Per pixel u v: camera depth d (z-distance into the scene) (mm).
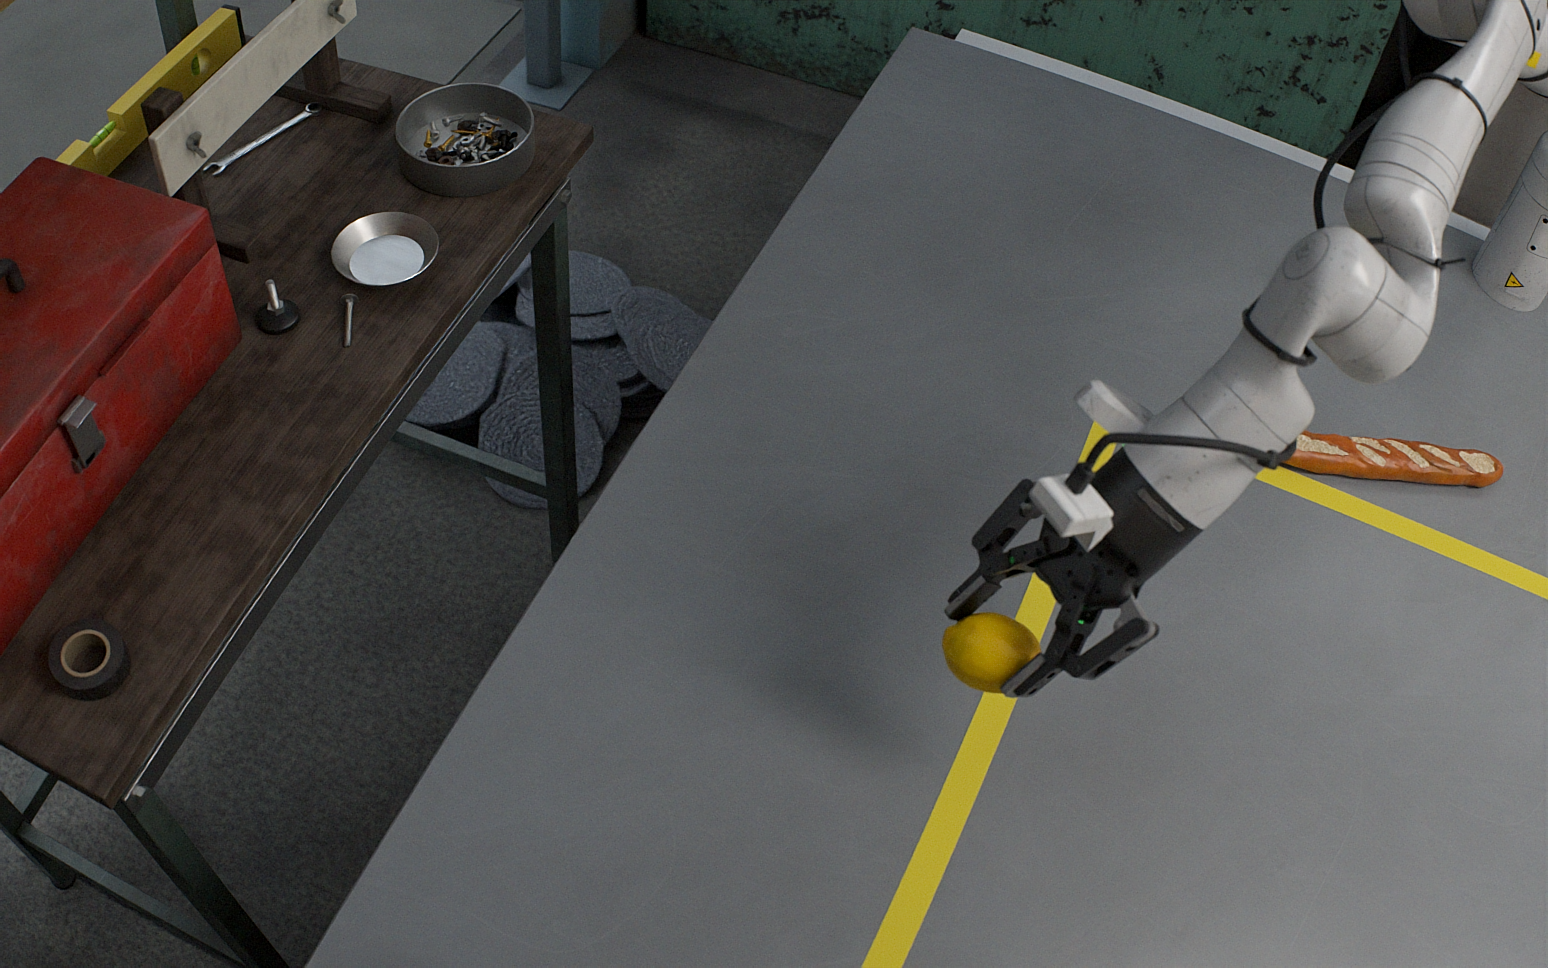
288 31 1222
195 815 1712
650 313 2182
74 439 975
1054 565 914
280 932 1632
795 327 1278
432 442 1862
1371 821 1022
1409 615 1140
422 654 1886
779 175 2504
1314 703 1083
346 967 902
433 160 1324
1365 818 1023
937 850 991
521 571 1977
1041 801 1020
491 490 2054
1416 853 1006
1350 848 1007
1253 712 1075
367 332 1194
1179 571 1151
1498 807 1032
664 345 2146
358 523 2002
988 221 1383
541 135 1361
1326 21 2134
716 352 1253
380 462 2069
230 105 1184
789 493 1168
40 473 959
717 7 2604
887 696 1064
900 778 1024
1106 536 870
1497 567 1178
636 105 2595
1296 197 1456
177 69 1334
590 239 2373
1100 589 891
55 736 944
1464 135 834
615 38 2667
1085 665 886
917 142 1447
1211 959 950
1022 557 922
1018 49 1571
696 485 1166
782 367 1248
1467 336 1355
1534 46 875
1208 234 1403
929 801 1014
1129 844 1002
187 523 1065
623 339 2128
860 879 974
